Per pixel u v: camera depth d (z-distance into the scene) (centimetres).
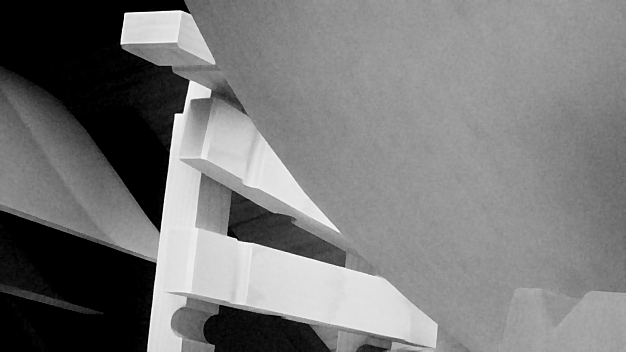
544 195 8.2
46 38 43.4
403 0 8.0
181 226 25.1
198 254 24.2
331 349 38.3
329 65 9.3
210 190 25.4
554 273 8.9
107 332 35.1
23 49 43.8
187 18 22.9
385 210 10.3
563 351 6.4
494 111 8.0
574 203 8.1
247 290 25.2
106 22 43.2
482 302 10.2
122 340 35.2
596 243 8.2
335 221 12.4
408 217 10.0
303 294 26.5
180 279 24.1
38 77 41.5
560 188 8.0
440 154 8.8
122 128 39.8
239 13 10.3
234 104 26.0
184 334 25.2
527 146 8.0
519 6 7.3
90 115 39.6
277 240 39.1
